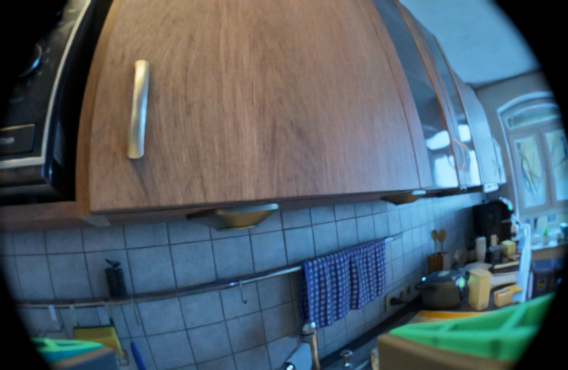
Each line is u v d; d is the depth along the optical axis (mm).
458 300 833
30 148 138
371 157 443
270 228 701
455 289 833
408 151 534
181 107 264
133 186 226
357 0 573
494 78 1993
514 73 1753
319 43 419
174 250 550
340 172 390
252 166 306
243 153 302
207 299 573
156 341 481
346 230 865
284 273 652
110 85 217
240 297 622
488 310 693
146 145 238
